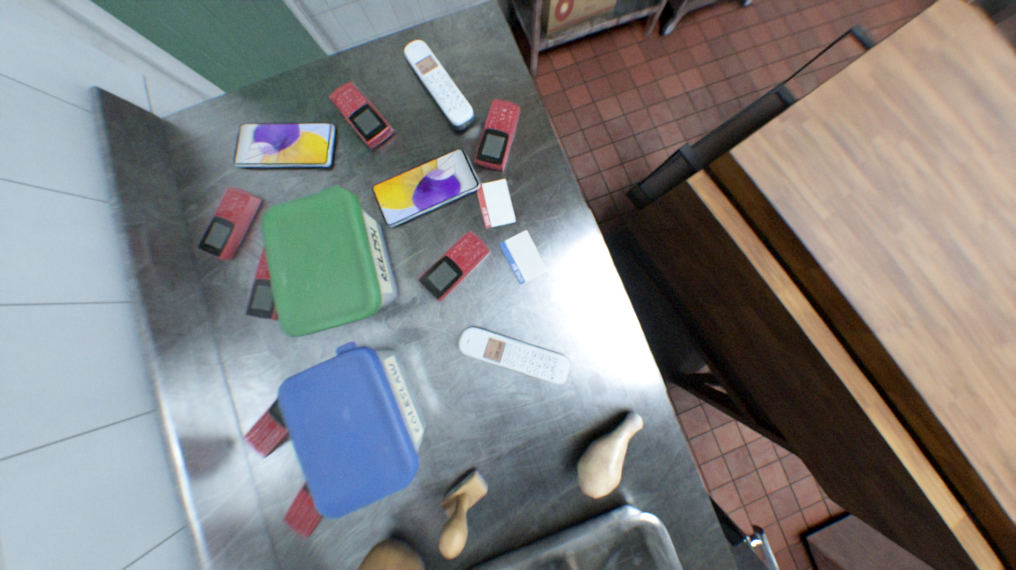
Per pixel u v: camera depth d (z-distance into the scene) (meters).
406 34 0.361
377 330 0.320
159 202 0.312
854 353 0.350
